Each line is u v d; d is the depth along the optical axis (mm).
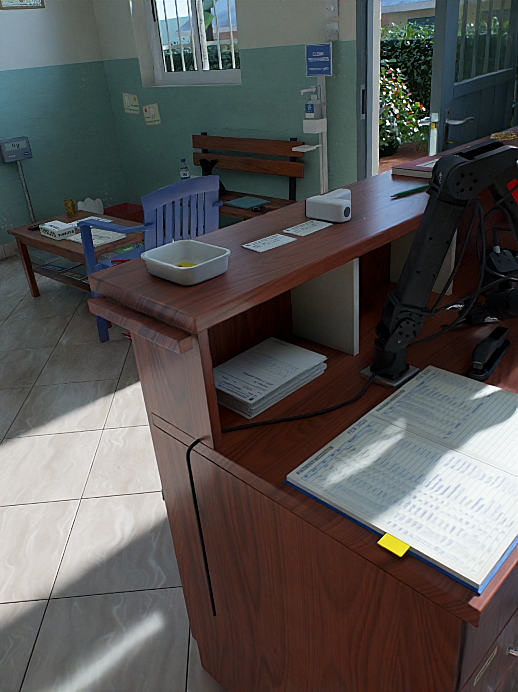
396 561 731
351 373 1140
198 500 1077
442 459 876
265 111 3657
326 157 3373
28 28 4223
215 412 936
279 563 947
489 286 1009
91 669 1441
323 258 1007
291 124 3548
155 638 1502
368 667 873
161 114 4405
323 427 991
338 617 880
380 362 1083
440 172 946
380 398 1054
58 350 3033
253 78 3624
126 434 2316
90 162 4843
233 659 1256
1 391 2702
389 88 6602
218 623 1238
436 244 977
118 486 2042
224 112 3919
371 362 1171
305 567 893
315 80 3303
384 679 854
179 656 1453
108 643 1501
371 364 1138
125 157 4973
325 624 916
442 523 764
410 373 1097
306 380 1118
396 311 1029
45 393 2653
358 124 3212
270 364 1131
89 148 4803
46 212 4699
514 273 1001
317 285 1198
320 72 3150
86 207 4655
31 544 1831
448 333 1253
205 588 1216
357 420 1001
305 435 975
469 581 686
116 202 5116
